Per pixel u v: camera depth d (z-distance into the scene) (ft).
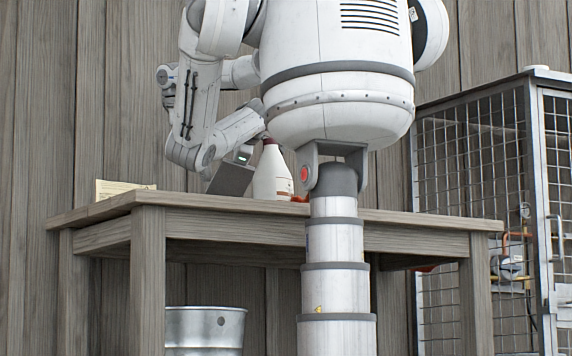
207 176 10.782
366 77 7.929
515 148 13.439
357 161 8.440
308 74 7.948
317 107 7.909
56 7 10.827
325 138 8.226
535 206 10.899
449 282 12.612
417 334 12.132
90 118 10.806
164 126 11.182
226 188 10.648
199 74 8.627
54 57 10.730
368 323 8.012
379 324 11.577
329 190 8.197
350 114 7.901
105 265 10.605
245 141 9.989
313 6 8.051
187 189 11.166
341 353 7.880
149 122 11.108
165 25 11.380
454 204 11.906
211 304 11.108
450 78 13.124
